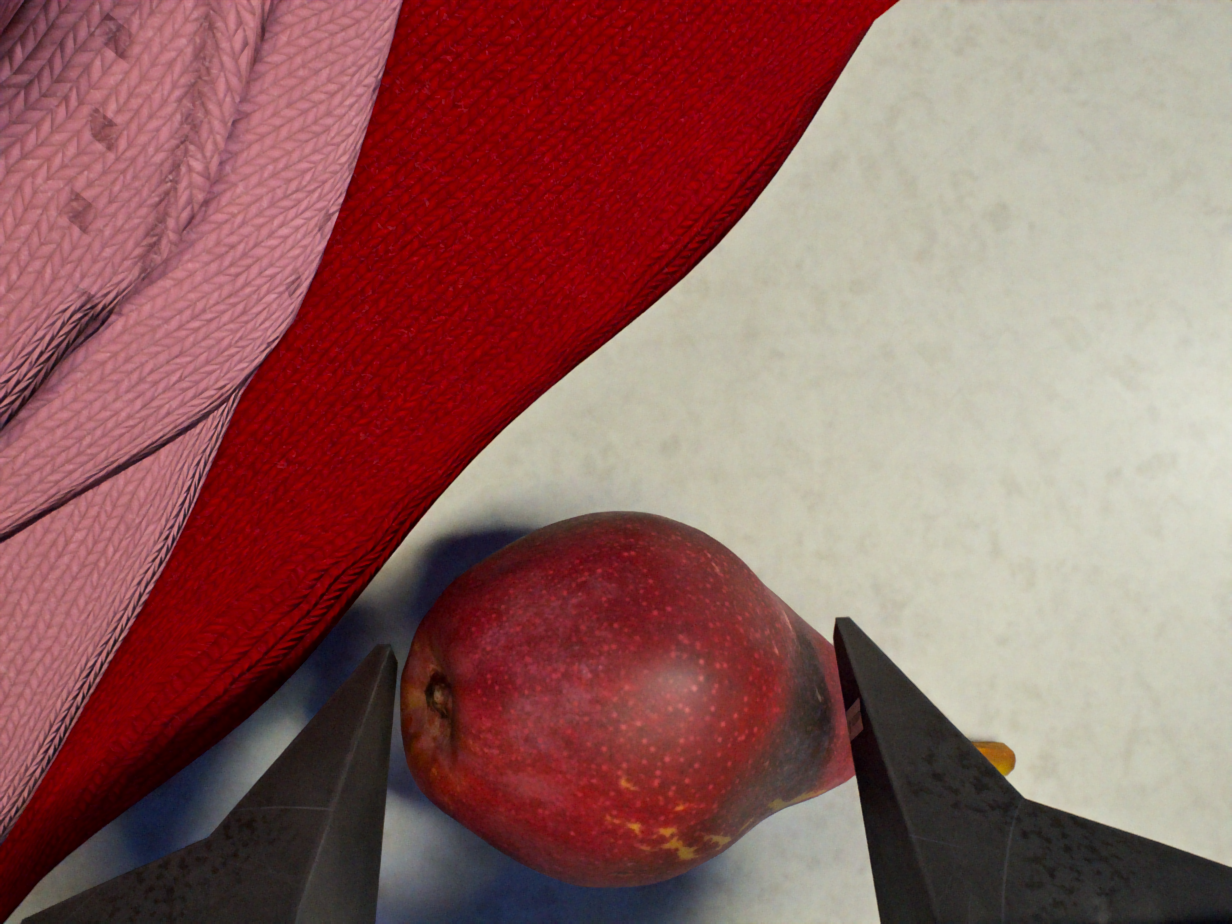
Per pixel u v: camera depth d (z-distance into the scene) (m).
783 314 0.208
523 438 0.210
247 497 0.158
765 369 0.207
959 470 0.204
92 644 0.143
